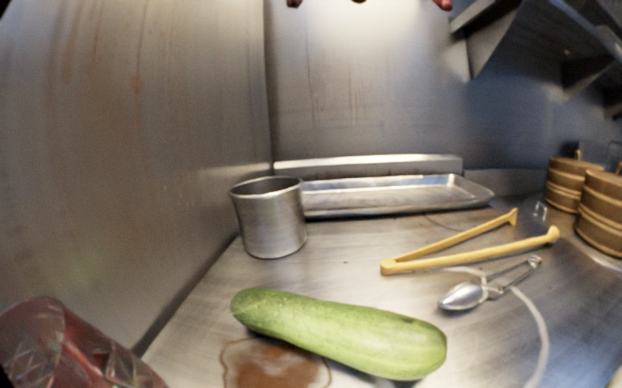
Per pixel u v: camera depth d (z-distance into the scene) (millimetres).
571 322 75
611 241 137
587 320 64
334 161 567
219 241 295
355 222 358
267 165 549
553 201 390
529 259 170
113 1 71
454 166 542
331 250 279
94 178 101
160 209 180
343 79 583
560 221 316
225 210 323
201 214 256
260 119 500
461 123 591
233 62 338
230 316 167
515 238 228
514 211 262
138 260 141
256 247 262
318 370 116
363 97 595
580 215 238
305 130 635
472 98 561
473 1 440
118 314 102
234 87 353
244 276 230
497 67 512
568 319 80
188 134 230
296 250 285
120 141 127
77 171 84
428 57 538
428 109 589
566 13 145
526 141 577
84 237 87
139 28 116
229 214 335
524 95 525
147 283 146
